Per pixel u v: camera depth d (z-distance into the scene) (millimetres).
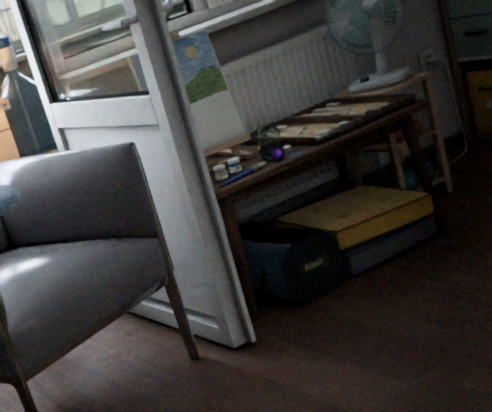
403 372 2407
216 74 3173
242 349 2861
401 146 3474
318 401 2408
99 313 2598
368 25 3502
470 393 2210
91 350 3261
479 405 2150
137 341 3201
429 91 3478
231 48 3642
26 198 2907
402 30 3937
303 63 3636
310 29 3677
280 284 3014
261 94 3586
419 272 2975
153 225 2755
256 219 3824
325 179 3769
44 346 2460
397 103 3139
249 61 3540
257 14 3529
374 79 3511
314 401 2415
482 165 3782
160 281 2789
